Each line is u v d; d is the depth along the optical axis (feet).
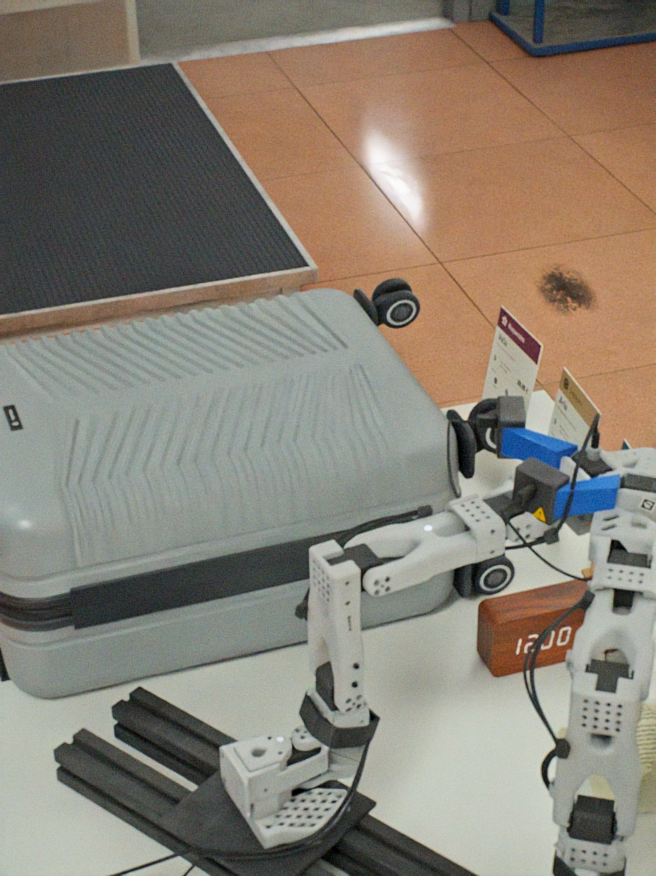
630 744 4.213
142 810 5.065
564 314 12.877
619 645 4.430
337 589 4.579
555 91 16.576
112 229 10.828
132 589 5.406
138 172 11.539
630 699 4.144
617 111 16.135
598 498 4.756
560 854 4.443
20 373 5.897
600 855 4.418
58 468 5.416
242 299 10.426
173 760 5.316
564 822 4.403
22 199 11.209
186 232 10.776
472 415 5.729
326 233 14.082
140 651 5.568
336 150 15.485
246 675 5.724
